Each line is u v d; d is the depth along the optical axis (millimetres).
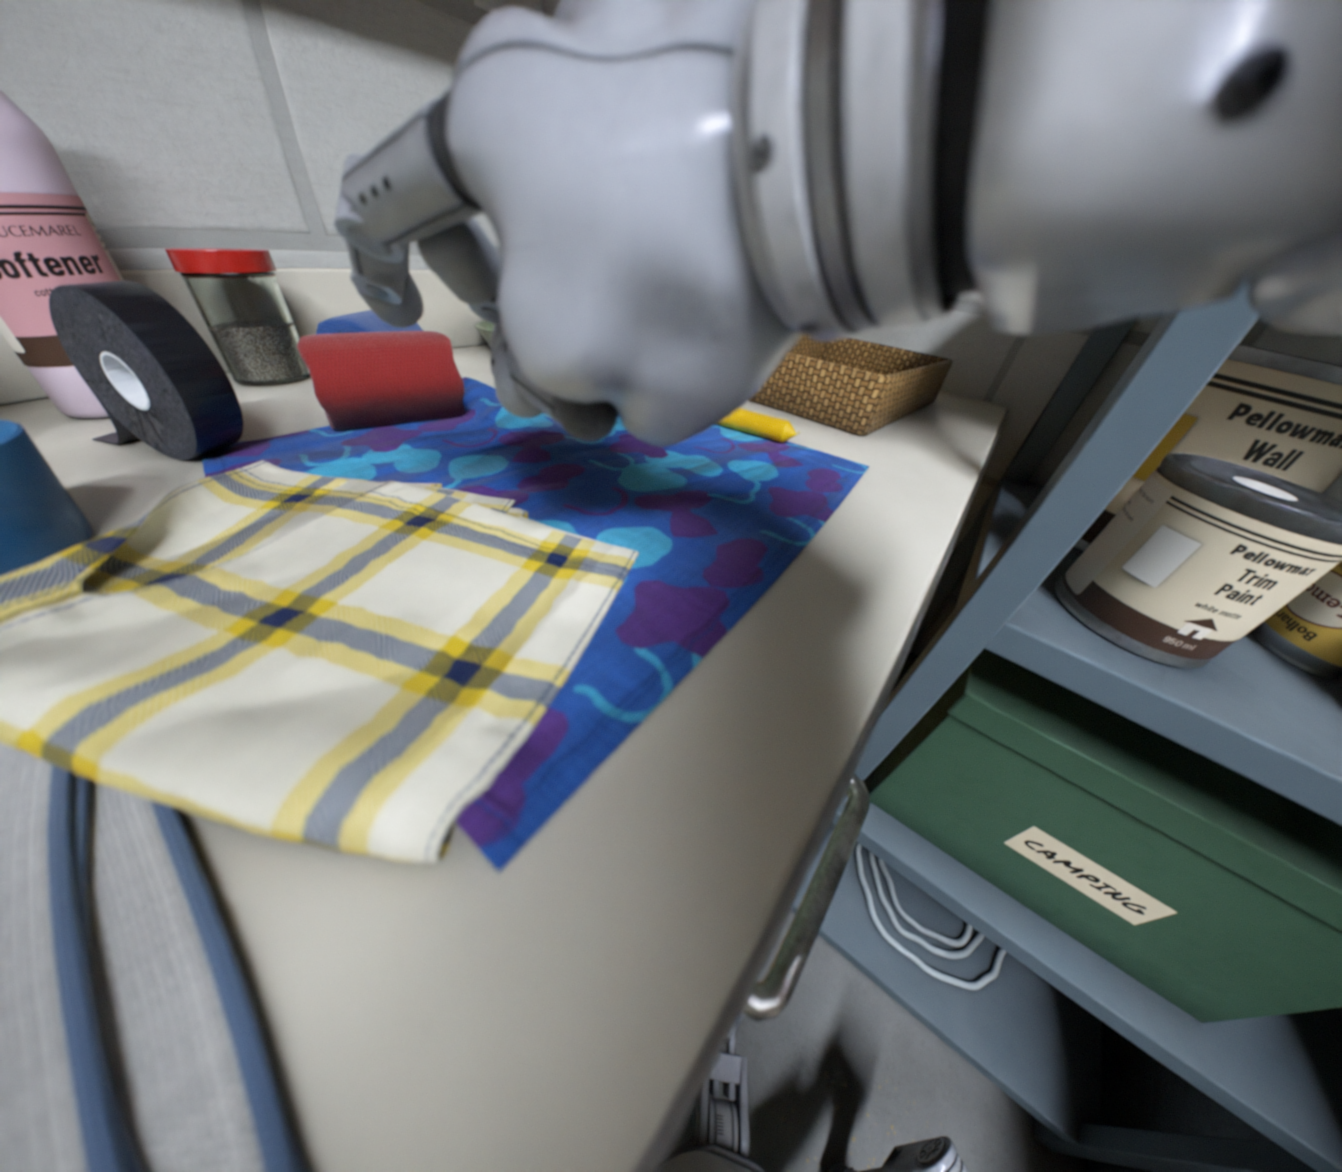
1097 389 460
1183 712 244
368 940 73
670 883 85
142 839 77
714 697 124
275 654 109
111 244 276
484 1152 55
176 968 63
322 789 82
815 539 203
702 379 96
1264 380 266
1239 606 231
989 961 679
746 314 81
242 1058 57
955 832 466
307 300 367
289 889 77
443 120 75
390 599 132
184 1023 59
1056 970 404
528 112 64
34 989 55
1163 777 321
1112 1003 383
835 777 108
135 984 61
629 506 210
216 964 65
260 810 78
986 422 436
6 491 123
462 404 283
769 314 83
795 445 308
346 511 168
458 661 119
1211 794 311
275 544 147
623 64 62
